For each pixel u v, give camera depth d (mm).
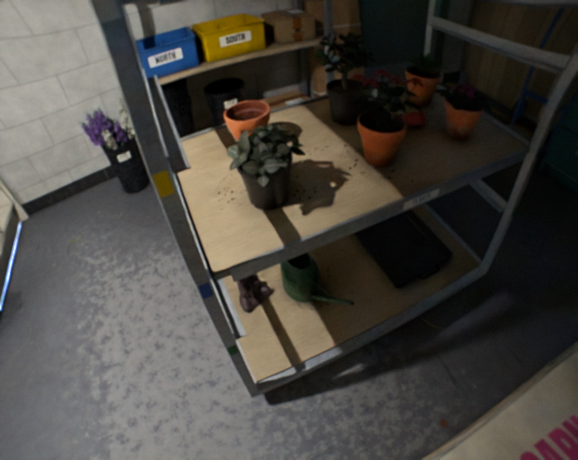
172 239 1778
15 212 1963
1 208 1866
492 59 2530
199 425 1137
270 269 1392
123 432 1112
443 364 1223
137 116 391
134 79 359
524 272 1461
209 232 741
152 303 1515
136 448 1072
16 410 1176
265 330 1212
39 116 1720
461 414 1079
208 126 2324
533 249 1548
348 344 1164
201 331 1409
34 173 1910
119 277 1629
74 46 1583
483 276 1475
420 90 1025
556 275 1427
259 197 742
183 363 1312
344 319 1218
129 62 343
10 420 1153
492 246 1224
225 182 853
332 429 1105
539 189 1856
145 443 1086
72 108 1789
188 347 1360
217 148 963
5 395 1220
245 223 751
